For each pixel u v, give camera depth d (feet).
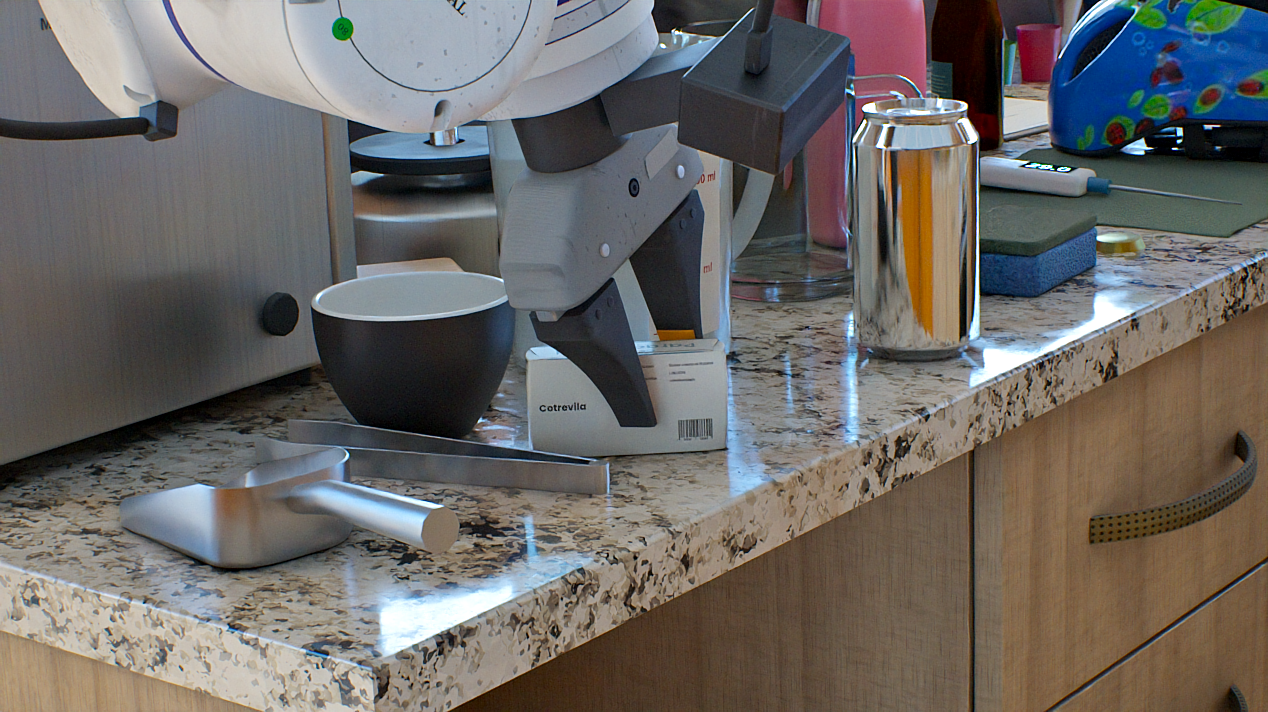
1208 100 5.568
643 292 3.660
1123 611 4.610
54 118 3.545
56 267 3.583
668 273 3.614
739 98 3.140
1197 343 4.721
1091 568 4.477
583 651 4.860
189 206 3.774
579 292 3.355
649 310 3.675
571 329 3.403
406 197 4.660
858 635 4.422
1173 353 4.640
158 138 3.017
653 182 3.493
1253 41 5.537
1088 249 4.664
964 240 4.034
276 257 3.936
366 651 2.897
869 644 4.411
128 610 3.110
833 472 3.599
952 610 4.281
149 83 2.962
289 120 3.920
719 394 3.605
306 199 3.973
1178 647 4.834
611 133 3.391
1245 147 5.724
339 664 2.882
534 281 3.361
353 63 2.535
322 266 4.022
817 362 4.102
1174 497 4.727
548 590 3.097
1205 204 5.235
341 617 3.011
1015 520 4.216
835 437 3.675
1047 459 4.282
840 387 3.945
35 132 2.863
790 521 3.523
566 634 3.134
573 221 3.346
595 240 3.373
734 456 3.601
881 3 4.887
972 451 4.198
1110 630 4.575
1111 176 5.583
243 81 2.817
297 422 3.724
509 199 3.413
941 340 4.054
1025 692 4.329
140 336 3.728
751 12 3.305
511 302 3.404
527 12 2.624
